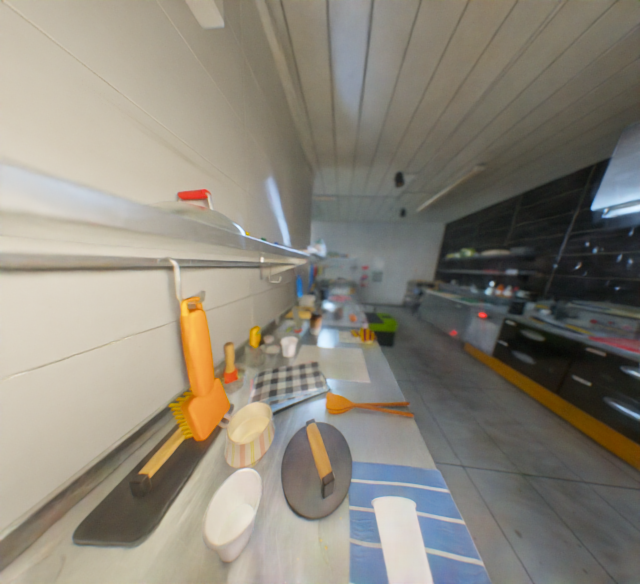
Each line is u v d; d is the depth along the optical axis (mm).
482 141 1272
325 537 219
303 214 1453
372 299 4063
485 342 1683
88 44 227
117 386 291
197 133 398
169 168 343
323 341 780
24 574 185
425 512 245
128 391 307
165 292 357
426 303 2845
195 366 202
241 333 659
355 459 309
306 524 230
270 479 276
